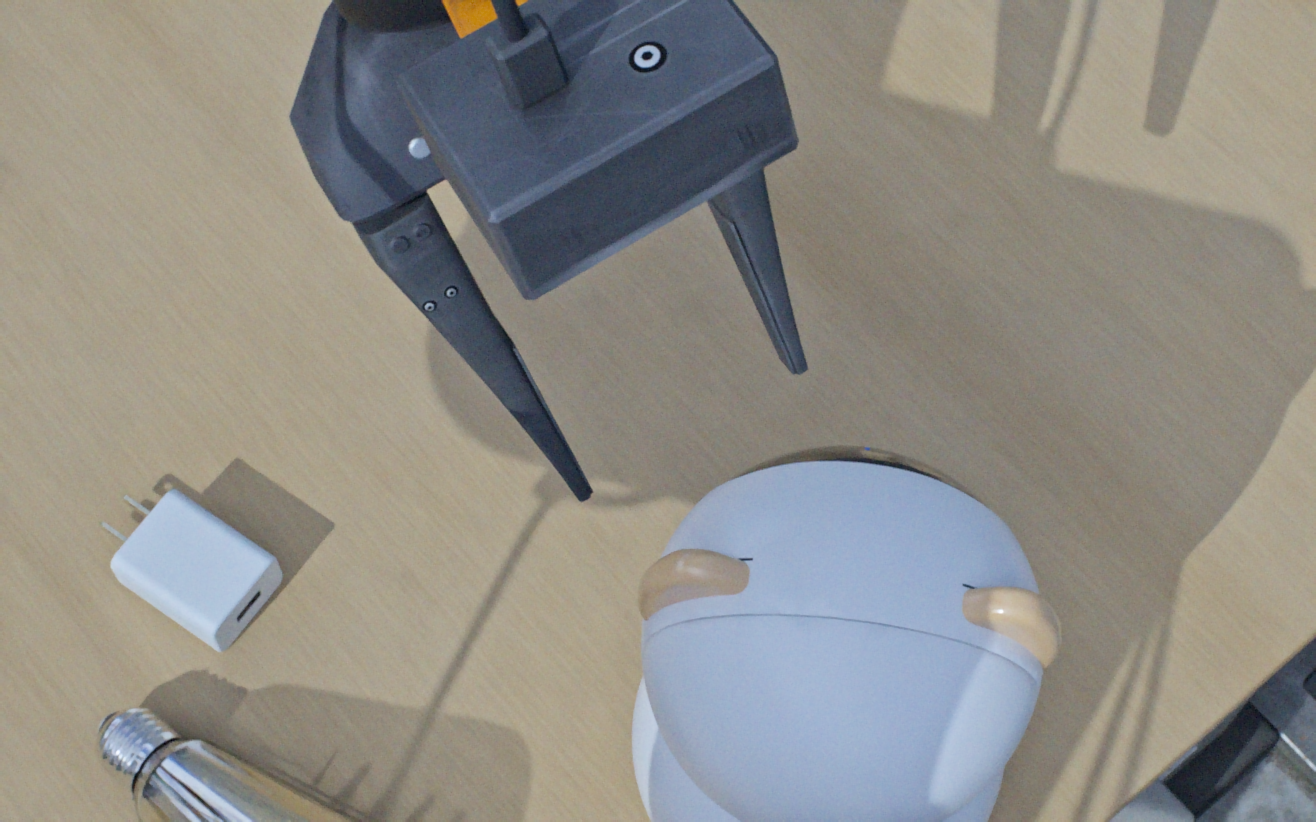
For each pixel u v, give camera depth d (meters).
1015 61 0.943
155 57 0.940
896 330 0.894
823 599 0.646
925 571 0.652
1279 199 0.919
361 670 0.839
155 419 0.877
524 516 0.863
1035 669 0.671
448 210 0.913
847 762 0.646
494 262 0.904
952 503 0.670
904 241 0.910
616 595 0.851
